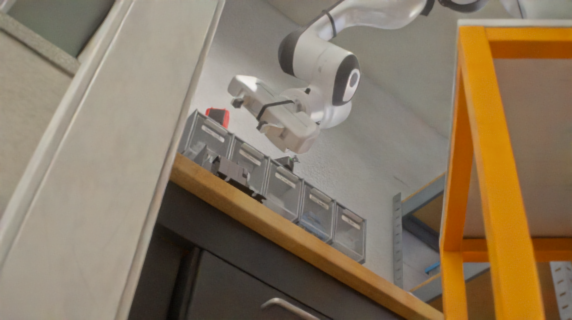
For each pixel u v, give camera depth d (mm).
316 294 1088
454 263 1083
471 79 758
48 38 1324
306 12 2638
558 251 1078
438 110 2909
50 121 879
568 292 1561
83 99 781
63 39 1323
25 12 1284
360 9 1437
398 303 1179
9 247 622
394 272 2184
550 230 1090
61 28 1304
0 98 842
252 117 2149
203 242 990
